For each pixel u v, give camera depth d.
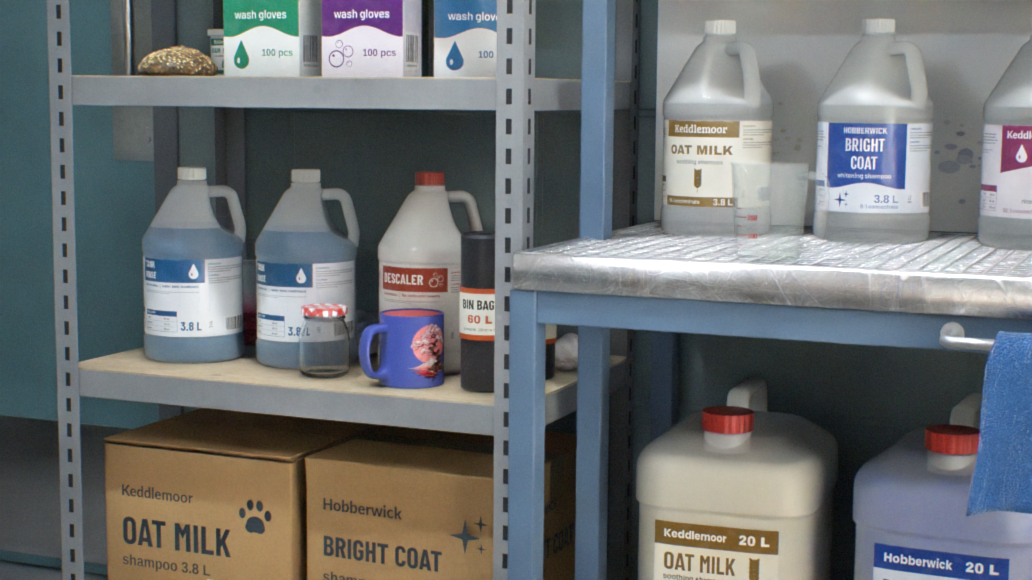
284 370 2.382
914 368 2.380
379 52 2.281
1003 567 1.929
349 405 2.220
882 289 1.782
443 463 2.299
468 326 2.211
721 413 2.077
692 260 1.867
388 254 2.344
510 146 2.084
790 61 2.350
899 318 1.786
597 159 2.146
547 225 2.577
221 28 2.747
